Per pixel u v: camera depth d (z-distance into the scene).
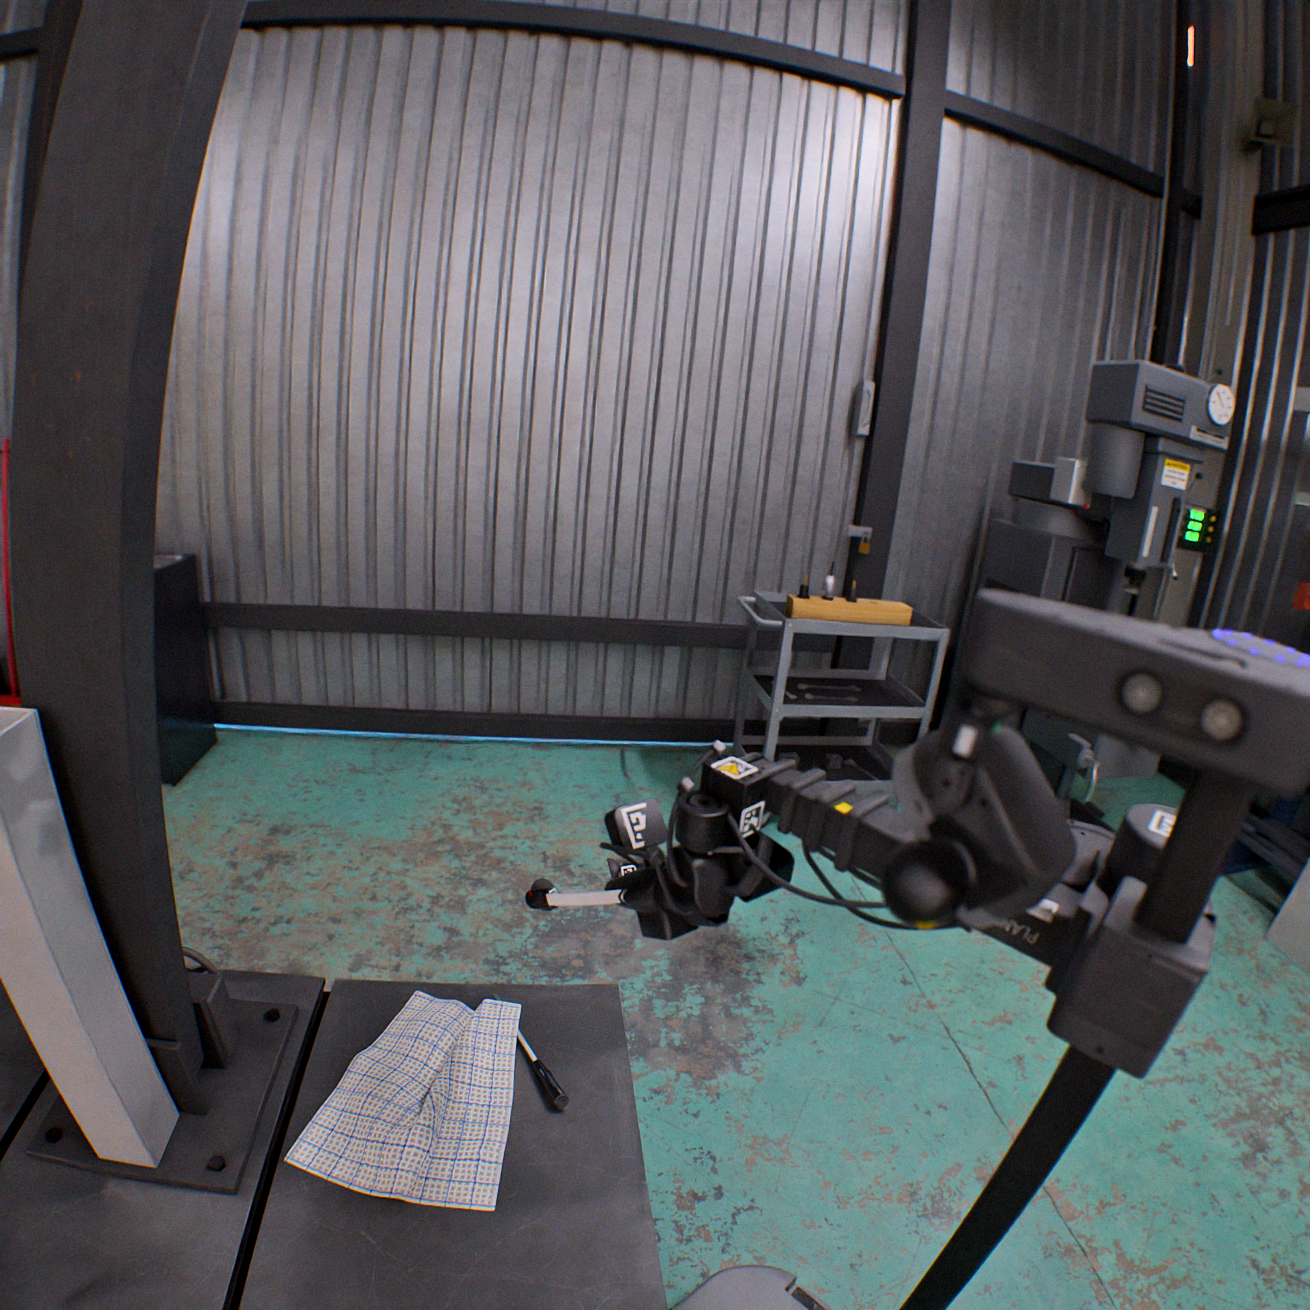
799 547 3.170
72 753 0.540
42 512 0.468
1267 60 2.397
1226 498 3.159
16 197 1.996
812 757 2.956
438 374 2.671
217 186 2.199
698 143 2.498
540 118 2.361
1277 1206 1.115
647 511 3.002
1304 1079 1.474
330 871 2.141
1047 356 3.052
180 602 2.455
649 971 1.923
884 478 3.043
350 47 2.116
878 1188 1.287
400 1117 0.757
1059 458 2.321
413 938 1.915
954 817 0.371
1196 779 0.341
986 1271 1.082
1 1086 0.635
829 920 2.220
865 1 2.368
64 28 1.718
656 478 2.956
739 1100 1.512
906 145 2.550
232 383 2.509
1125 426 2.052
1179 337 3.126
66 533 0.479
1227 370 2.907
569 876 2.318
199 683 2.652
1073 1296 1.006
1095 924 0.401
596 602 3.094
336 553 2.813
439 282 2.541
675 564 3.098
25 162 1.886
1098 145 2.714
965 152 2.658
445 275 2.539
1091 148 2.652
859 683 2.953
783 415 2.955
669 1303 1.023
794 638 3.243
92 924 0.568
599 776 3.023
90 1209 0.538
